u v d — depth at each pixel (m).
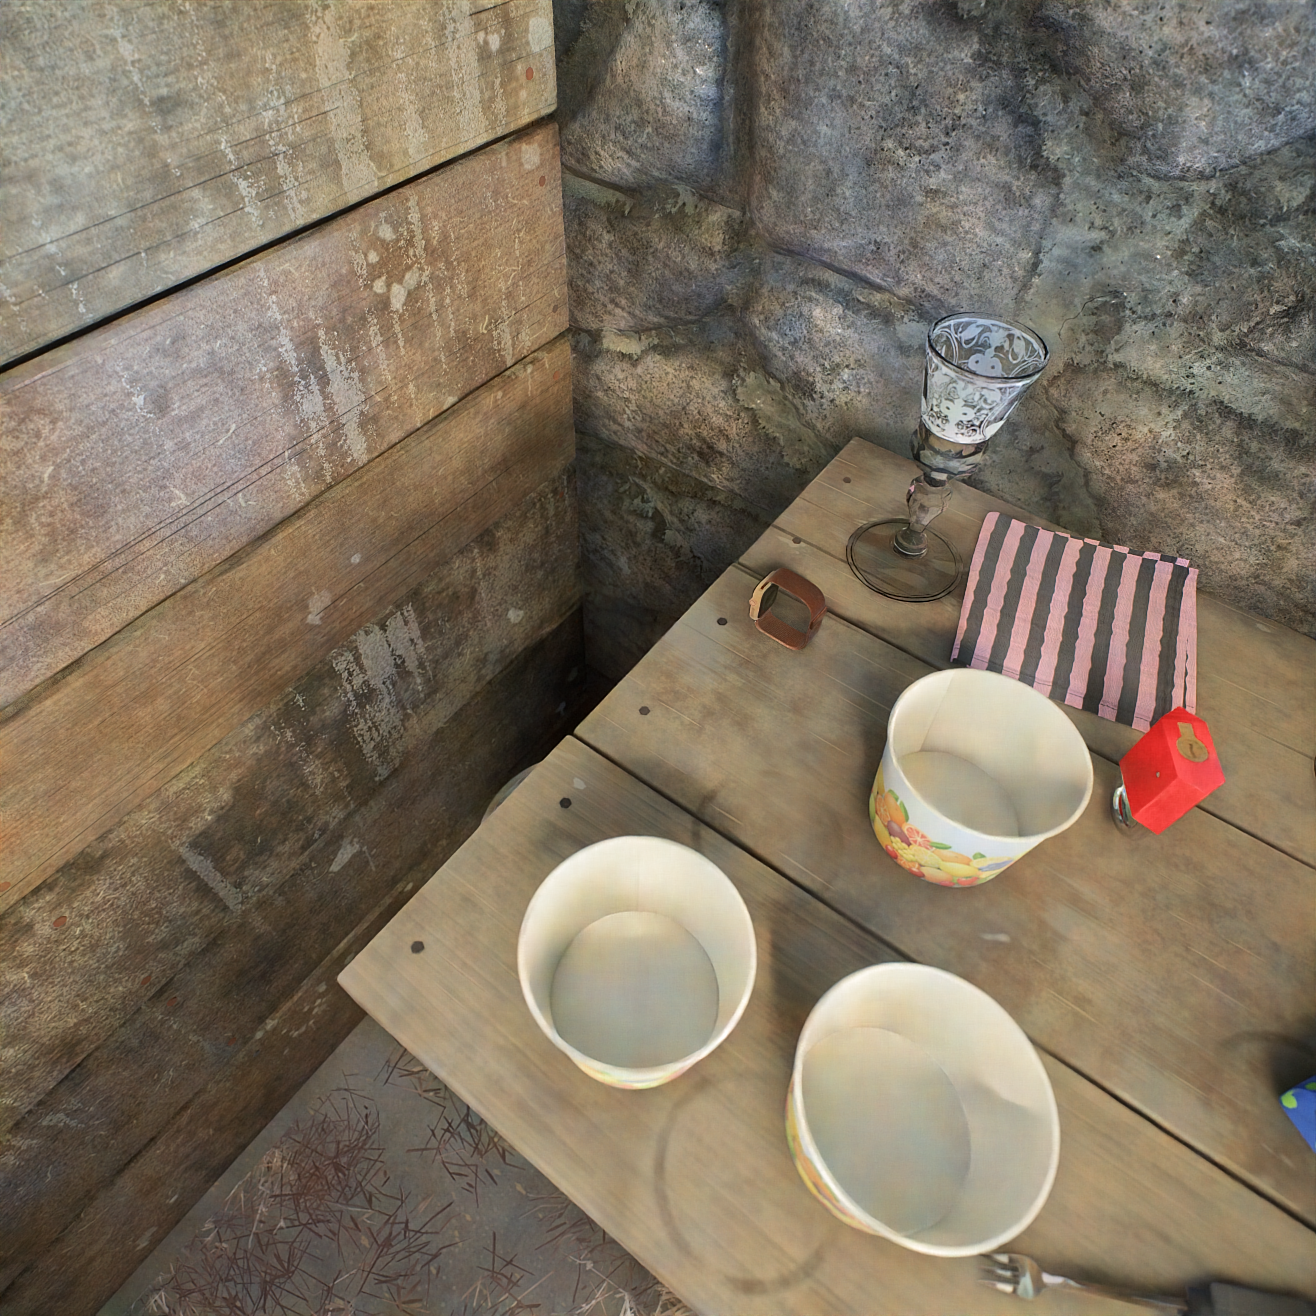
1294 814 0.472
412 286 0.612
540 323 0.752
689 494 0.874
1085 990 0.409
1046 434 0.607
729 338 0.726
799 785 0.474
